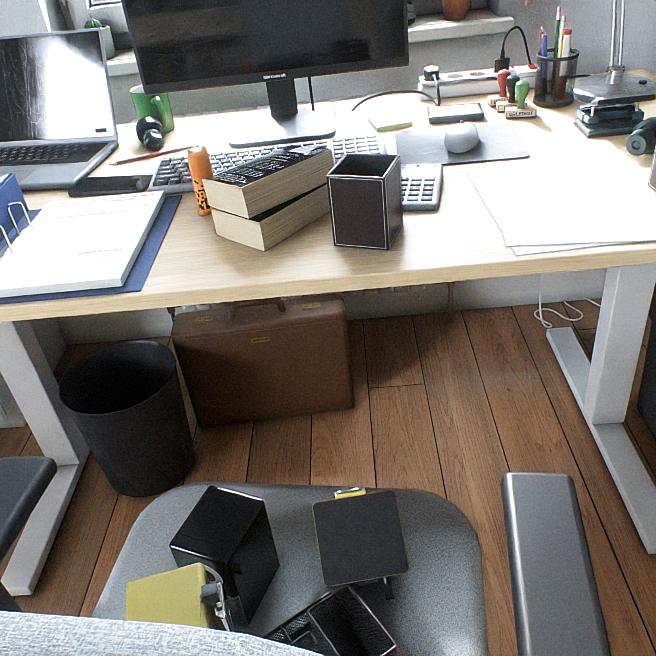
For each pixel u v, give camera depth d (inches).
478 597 29.19
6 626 6.77
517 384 68.96
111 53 64.25
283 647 6.64
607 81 53.11
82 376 60.85
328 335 62.42
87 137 55.33
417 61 64.18
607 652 19.41
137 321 81.81
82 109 54.62
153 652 6.33
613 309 53.25
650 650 45.38
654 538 50.65
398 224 37.28
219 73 50.78
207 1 47.99
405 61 50.26
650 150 41.89
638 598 48.49
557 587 21.19
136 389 65.05
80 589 54.12
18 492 27.09
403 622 28.35
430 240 36.51
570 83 51.27
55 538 58.70
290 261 36.22
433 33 61.22
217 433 67.62
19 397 58.56
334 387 66.31
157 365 63.14
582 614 20.37
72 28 66.37
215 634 6.59
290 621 27.50
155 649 6.37
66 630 6.67
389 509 26.31
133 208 42.64
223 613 23.89
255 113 57.12
